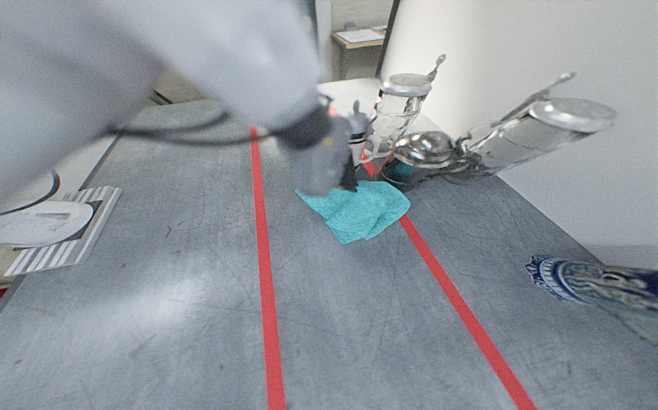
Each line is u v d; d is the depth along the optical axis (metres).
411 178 0.297
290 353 0.230
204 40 0.052
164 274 0.296
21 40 0.054
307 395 0.207
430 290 0.266
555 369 0.212
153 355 0.235
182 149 0.496
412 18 0.472
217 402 0.207
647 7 0.184
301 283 0.279
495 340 0.229
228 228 0.342
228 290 0.277
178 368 0.226
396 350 0.228
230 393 0.211
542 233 0.311
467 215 0.338
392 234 0.321
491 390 0.204
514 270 0.277
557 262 0.256
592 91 0.234
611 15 0.205
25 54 0.054
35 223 0.274
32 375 0.228
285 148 0.480
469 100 0.397
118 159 0.482
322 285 0.276
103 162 0.481
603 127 0.190
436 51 0.436
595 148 0.248
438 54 0.433
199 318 0.257
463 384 0.207
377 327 0.242
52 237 0.293
